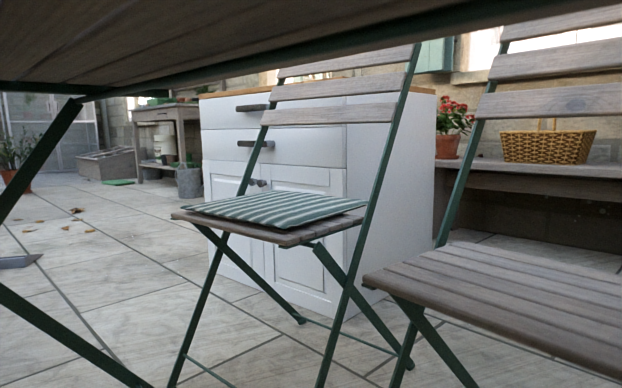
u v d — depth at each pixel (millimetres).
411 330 615
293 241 666
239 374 1029
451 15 208
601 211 1938
